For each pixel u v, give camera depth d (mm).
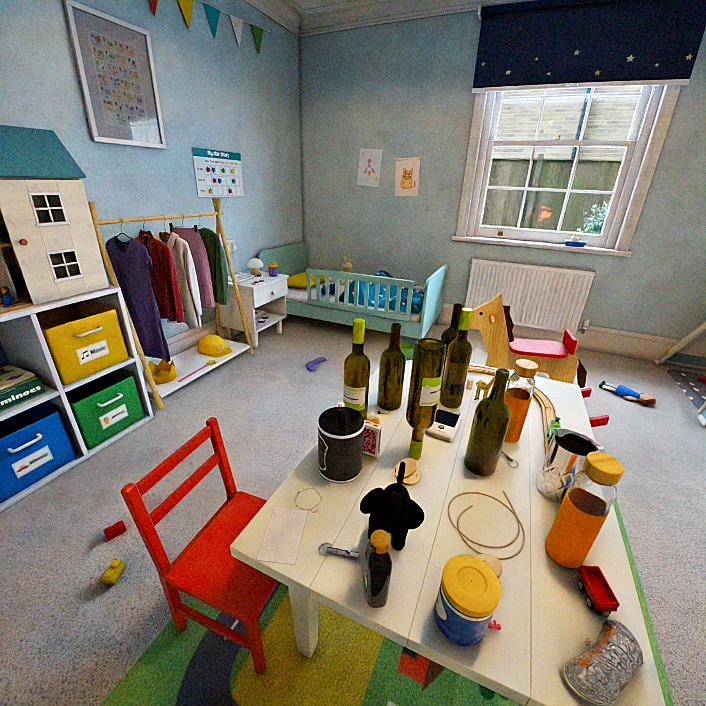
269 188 2920
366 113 2860
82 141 1612
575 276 2576
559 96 2397
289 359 2507
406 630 539
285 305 2853
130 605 1002
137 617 974
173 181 2098
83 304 1653
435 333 3038
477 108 2512
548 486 778
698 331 2263
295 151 3137
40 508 1293
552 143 2475
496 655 509
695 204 2216
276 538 680
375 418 1051
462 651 514
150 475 770
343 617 992
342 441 761
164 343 1864
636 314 2594
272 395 2069
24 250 1210
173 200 2126
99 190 1729
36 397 1336
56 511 1284
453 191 2812
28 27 1337
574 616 559
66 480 1424
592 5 2027
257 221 2870
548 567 637
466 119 2585
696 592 1063
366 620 559
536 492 802
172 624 960
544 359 1789
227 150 2427
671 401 2112
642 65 2033
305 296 2942
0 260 1244
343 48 2743
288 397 2055
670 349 2477
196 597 807
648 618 995
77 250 1369
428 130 2719
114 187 1793
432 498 781
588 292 2577
